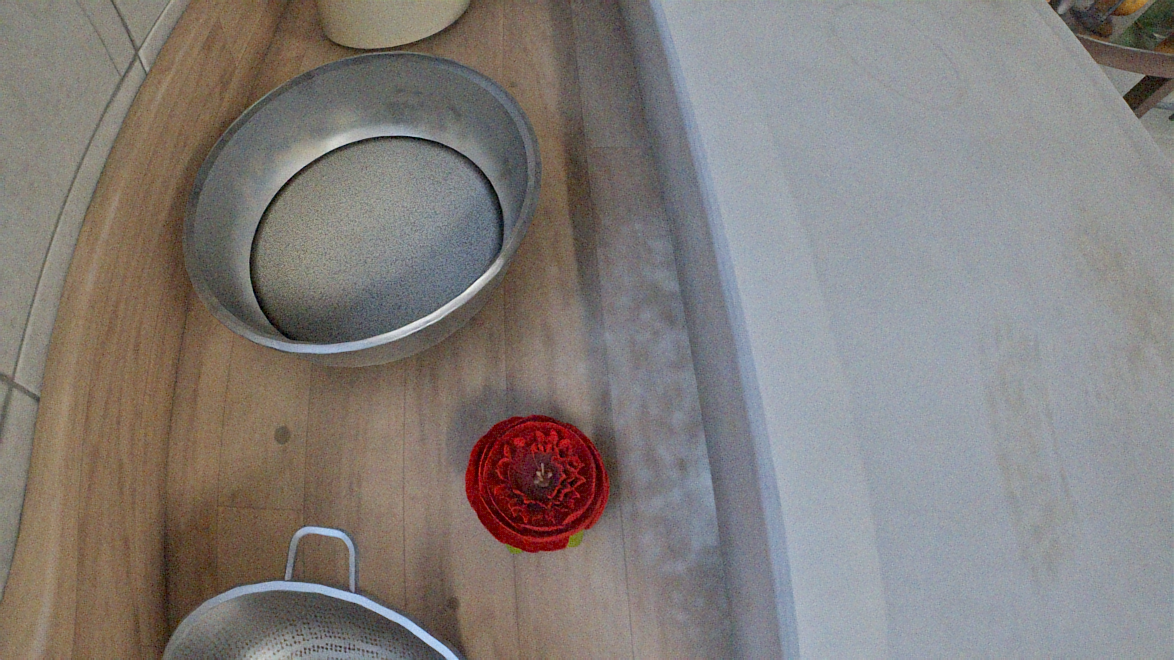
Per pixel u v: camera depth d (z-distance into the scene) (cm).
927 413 20.1
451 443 29.3
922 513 18.6
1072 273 23.6
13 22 16.3
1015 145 27.0
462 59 40.3
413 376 30.6
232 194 30.0
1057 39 34.4
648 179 36.5
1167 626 16.3
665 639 25.9
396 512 27.7
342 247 31.9
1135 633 16.2
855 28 29.4
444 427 29.6
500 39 41.4
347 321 29.8
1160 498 18.7
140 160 24.6
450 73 31.1
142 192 25.2
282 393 29.7
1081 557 17.6
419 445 29.1
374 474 28.4
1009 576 17.5
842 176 24.4
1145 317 23.0
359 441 29.0
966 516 18.5
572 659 25.3
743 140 24.5
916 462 19.3
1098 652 15.8
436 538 27.3
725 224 22.6
